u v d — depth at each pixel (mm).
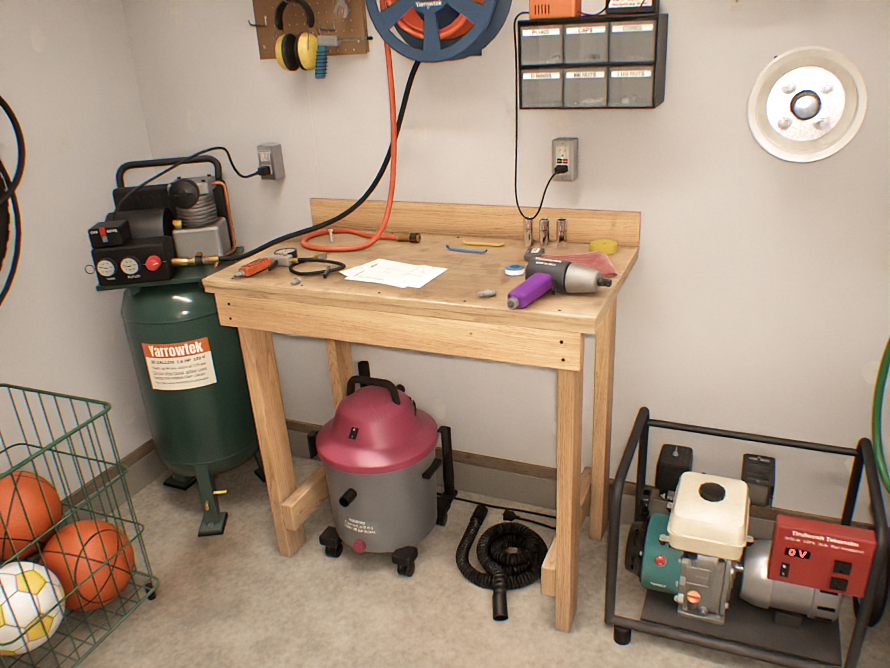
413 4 1718
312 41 1948
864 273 1697
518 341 1518
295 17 2000
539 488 2303
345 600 1987
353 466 1919
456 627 1875
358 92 2040
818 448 1835
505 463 2322
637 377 2037
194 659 1816
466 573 2024
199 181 2085
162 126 2367
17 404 2064
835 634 1676
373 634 1868
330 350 2285
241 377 2247
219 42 2157
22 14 1939
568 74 1642
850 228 1672
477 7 1663
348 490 1958
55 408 2188
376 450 1938
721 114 1689
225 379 2191
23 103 1977
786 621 1706
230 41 2141
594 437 2024
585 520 2253
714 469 2051
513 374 2197
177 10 2172
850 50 1535
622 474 1674
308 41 1931
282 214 2310
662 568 1737
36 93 2010
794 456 1941
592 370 2085
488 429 2313
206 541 2255
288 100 2139
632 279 1933
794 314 1799
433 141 2008
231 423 2245
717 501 1662
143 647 1859
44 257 2097
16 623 1579
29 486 1862
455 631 1863
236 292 1781
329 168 2175
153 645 1864
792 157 1481
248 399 2293
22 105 1975
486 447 2344
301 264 1875
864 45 1521
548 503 2312
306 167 2204
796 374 1854
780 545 1526
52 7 2021
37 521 1841
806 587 1632
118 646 1865
